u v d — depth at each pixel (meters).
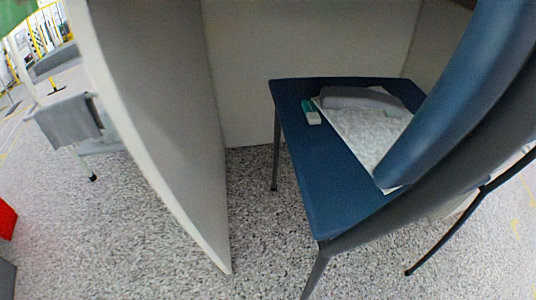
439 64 0.550
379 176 0.106
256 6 0.539
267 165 0.895
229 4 0.522
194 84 0.421
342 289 0.561
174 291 0.554
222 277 0.597
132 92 0.157
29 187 0.767
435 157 0.084
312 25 0.603
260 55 0.663
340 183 0.297
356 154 0.328
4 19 0.165
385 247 0.640
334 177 0.304
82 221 0.684
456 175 0.064
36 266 0.492
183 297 0.544
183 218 0.282
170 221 0.721
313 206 0.274
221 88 0.733
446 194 0.071
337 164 0.320
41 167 0.874
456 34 0.434
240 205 0.772
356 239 0.160
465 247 0.580
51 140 0.482
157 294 0.541
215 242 0.445
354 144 0.342
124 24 0.133
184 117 0.328
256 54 0.658
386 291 0.536
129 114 0.151
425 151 0.076
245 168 0.885
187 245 0.664
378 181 0.108
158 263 0.613
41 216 0.662
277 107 0.421
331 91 0.391
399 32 0.629
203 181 0.423
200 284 0.578
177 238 0.679
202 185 0.408
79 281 0.513
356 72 0.754
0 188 0.723
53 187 0.785
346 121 0.382
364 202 0.275
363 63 0.726
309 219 0.267
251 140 0.946
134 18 0.150
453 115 0.057
